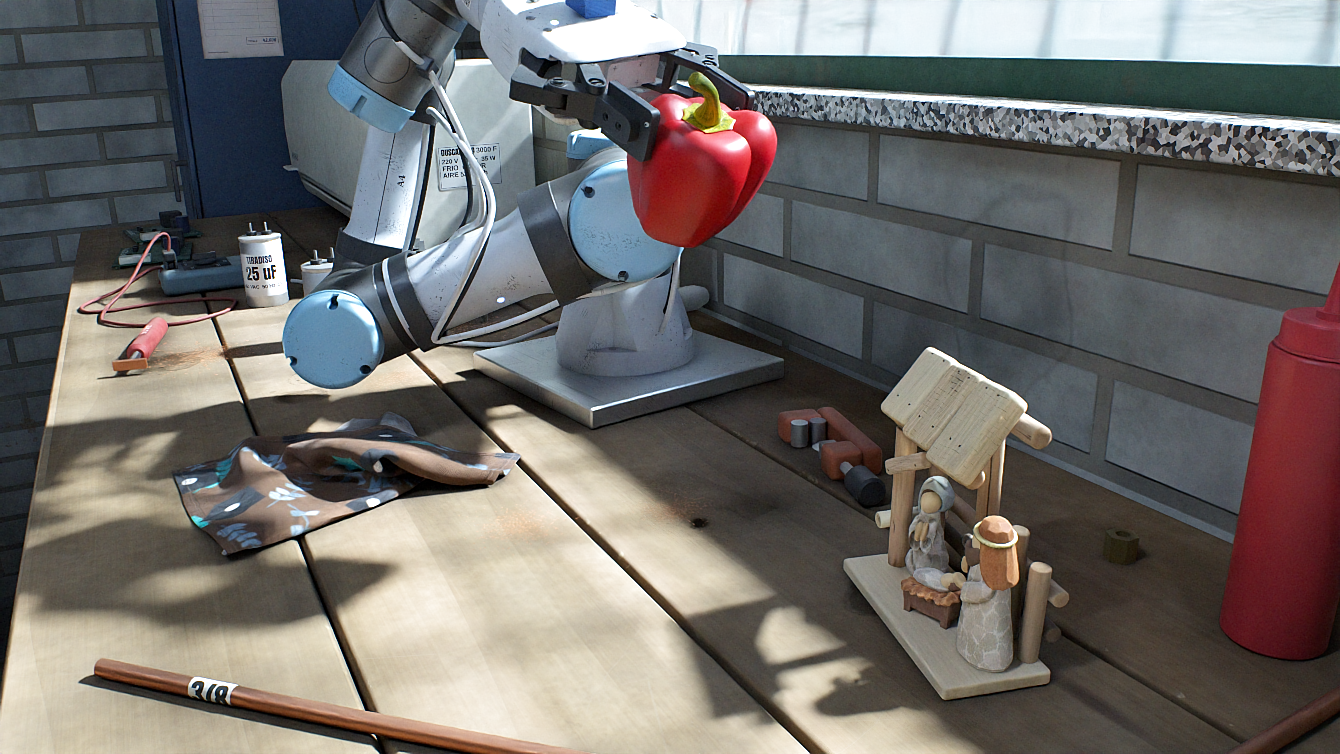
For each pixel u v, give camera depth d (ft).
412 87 2.428
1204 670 1.648
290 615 1.892
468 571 2.040
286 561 2.094
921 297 2.915
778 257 3.538
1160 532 2.113
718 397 2.988
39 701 1.641
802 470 2.483
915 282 2.928
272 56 6.555
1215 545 2.051
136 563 2.095
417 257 2.628
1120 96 2.396
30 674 1.715
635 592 1.948
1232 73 2.135
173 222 5.944
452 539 2.174
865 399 2.940
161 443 2.744
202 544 2.172
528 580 2.001
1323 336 1.513
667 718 1.581
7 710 1.618
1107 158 2.275
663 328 2.995
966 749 1.489
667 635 1.804
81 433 2.831
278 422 2.879
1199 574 1.943
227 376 3.299
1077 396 2.466
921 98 2.707
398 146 2.786
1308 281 1.909
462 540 2.168
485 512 2.296
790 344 3.561
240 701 1.606
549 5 2.074
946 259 2.798
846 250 3.191
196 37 6.324
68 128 7.553
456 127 2.436
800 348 3.509
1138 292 2.261
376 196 2.821
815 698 1.619
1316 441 1.544
